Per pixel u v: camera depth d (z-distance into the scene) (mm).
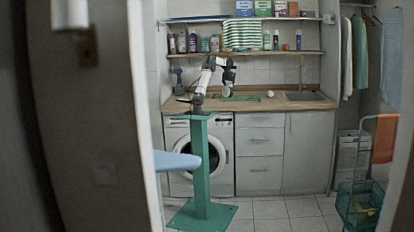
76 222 1121
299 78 2829
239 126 2545
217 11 2879
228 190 2732
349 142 2534
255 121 2519
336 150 2621
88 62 926
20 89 910
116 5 885
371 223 1909
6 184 806
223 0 2845
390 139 1605
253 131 2543
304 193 2693
